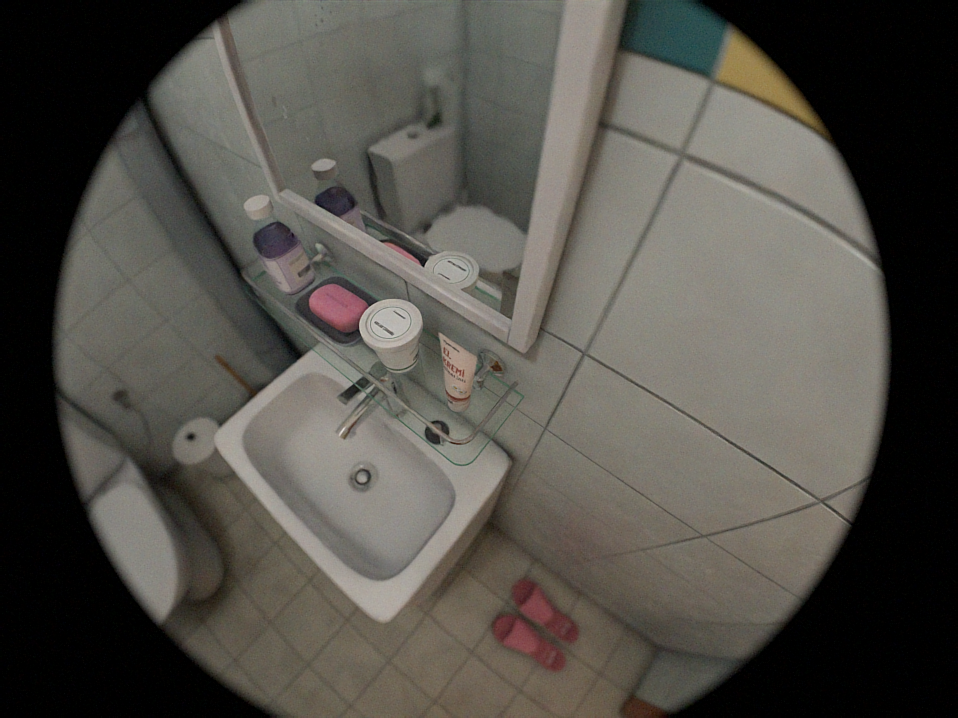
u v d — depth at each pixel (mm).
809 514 286
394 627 1167
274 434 772
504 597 1229
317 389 813
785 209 165
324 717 985
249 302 1224
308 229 575
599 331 317
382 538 711
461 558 1300
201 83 467
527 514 926
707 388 279
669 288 244
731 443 300
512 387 425
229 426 692
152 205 825
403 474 784
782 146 147
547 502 748
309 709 996
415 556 630
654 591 719
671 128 177
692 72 152
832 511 263
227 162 610
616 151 204
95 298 879
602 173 220
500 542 1333
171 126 689
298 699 1012
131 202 844
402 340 400
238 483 1421
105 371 1002
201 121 562
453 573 1271
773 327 211
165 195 821
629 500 501
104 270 868
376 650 1124
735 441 295
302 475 774
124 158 702
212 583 1148
